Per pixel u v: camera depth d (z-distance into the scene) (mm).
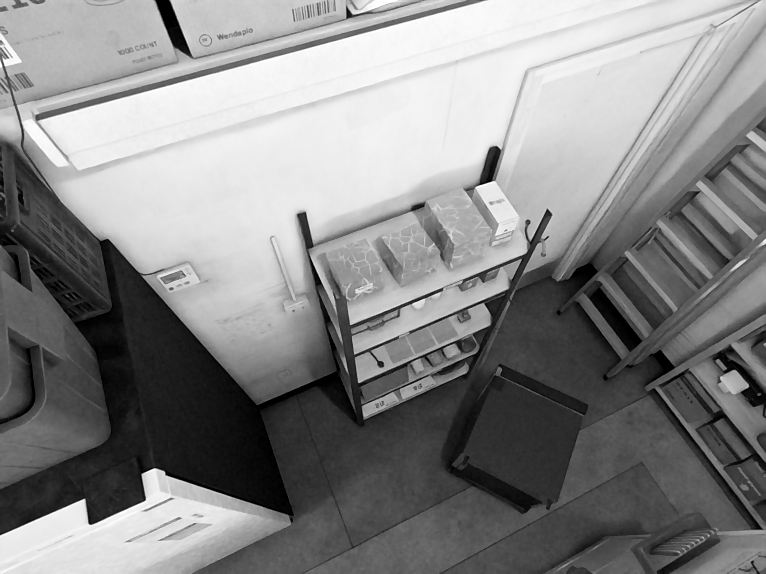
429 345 2399
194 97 954
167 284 1654
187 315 1898
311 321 2415
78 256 1171
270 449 2838
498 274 2145
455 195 1769
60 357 872
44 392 774
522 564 2712
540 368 3305
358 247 1697
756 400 2593
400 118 1508
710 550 1711
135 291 1426
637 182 2748
